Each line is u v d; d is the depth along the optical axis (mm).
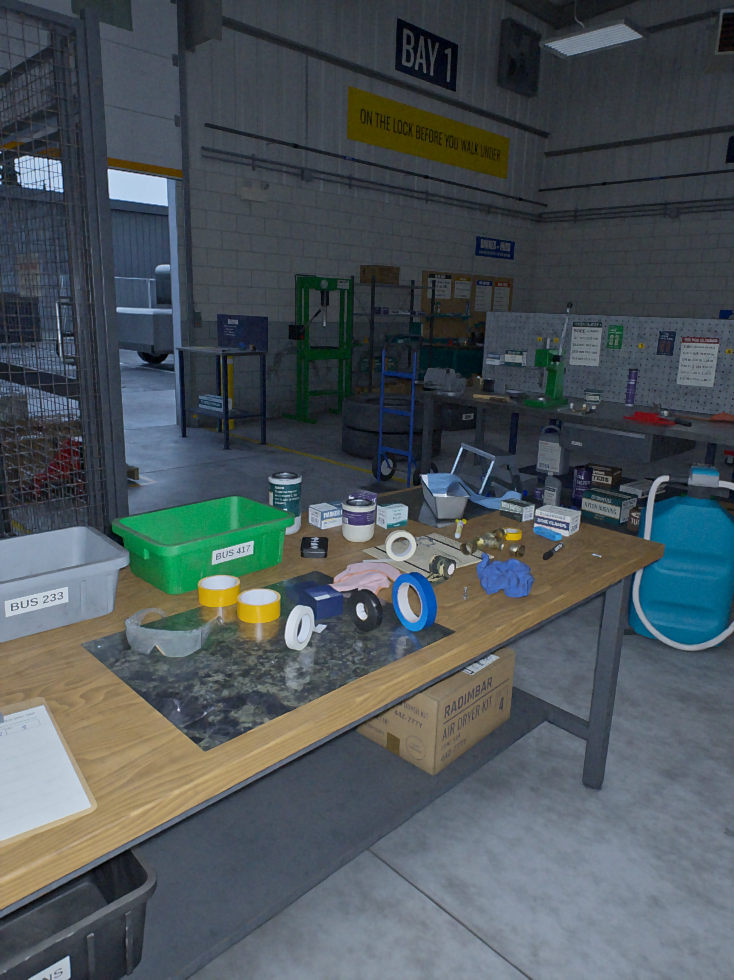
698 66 10171
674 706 2673
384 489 5669
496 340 5054
